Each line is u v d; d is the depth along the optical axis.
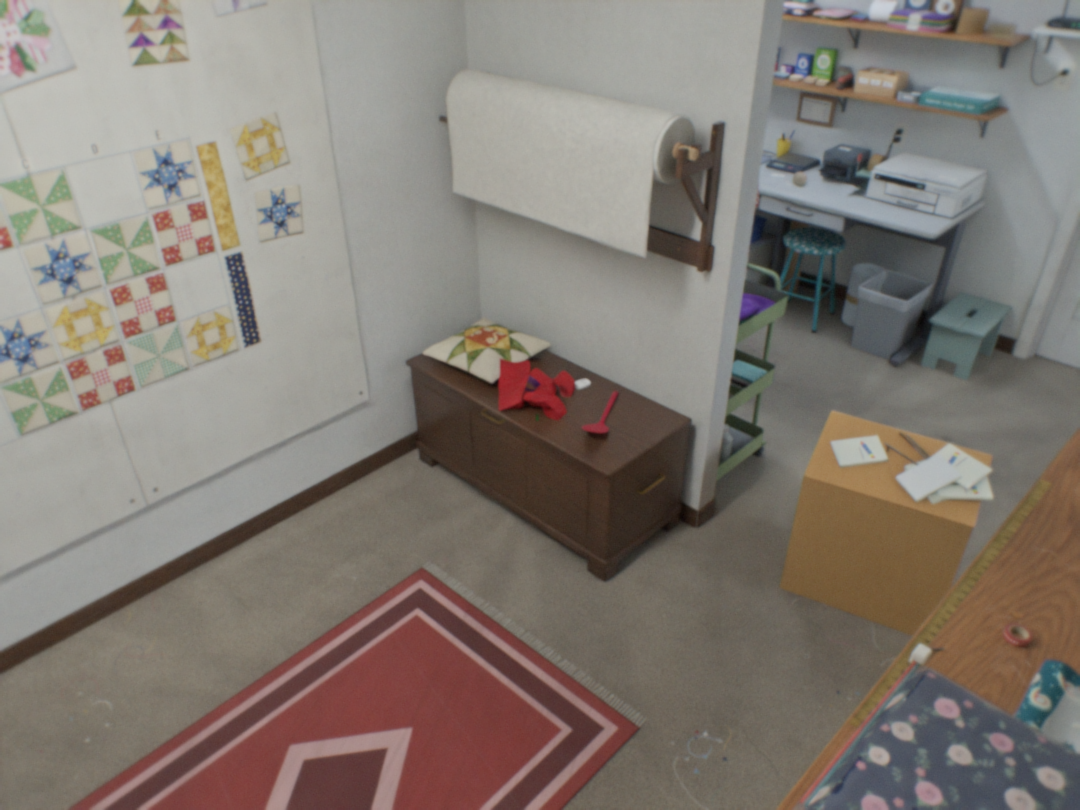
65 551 2.685
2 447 2.389
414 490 3.426
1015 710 1.465
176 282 2.564
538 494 3.042
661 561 3.062
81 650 2.760
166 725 2.516
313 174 2.753
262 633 2.808
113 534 2.784
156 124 2.339
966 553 3.073
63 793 2.338
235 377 2.848
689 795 2.304
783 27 4.414
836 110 4.396
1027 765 1.251
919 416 3.814
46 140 2.162
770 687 2.596
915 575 2.630
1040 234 3.949
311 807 2.287
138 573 2.914
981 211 4.093
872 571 2.706
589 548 2.959
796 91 4.508
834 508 2.659
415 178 3.093
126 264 2.432
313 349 3.035
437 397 3.269
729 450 3.355
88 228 2.320
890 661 2.672
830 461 2.679
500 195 2.846
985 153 3.973
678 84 2.463
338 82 2.716
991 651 1.573
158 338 2.592
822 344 4.380
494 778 2.350
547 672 2.650
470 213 3.358
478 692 2.591
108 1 2.137
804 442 3.661
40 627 2.729
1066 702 1.462
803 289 4.929
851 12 4.044
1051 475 2.007
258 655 2.731
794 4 4.119
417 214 3.167
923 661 1.392
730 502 3.333
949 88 3.933
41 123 2.138
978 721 1.316
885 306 4.106
